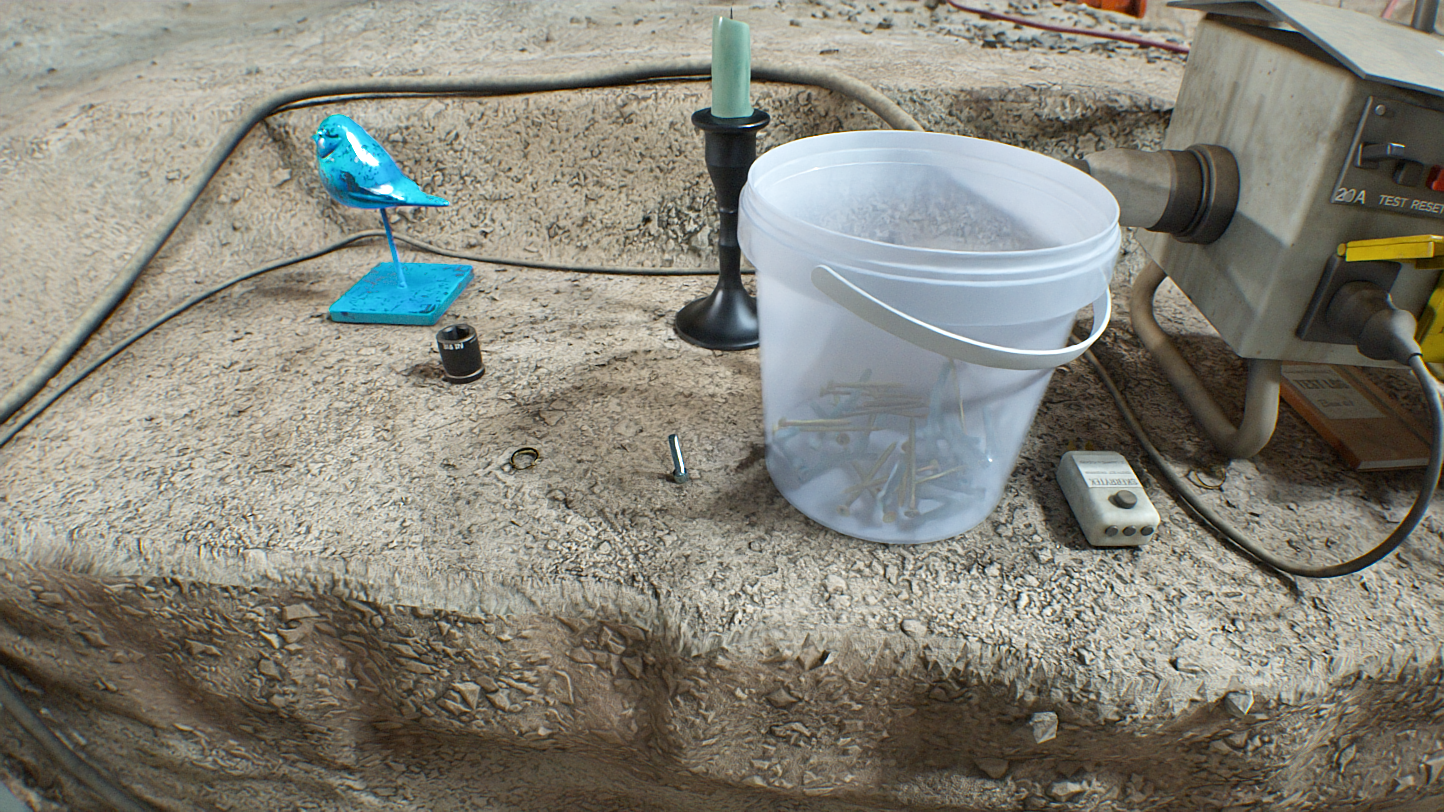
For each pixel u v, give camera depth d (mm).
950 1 1296
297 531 426
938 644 369
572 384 553
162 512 436
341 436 503
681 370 574
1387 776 394
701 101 695
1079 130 673
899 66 748
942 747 409
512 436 505
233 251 754
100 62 1241
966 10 1264
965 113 671
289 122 724
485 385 555
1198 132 486
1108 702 349
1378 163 348
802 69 679
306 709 464
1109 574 406
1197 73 485
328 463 479
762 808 576
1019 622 377
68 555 407
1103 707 351
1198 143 458
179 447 486
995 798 422
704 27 967
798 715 397
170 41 1399
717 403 539
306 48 977
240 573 411
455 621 403
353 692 459
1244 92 429
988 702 373
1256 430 449
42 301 607
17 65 1203
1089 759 399
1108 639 367
